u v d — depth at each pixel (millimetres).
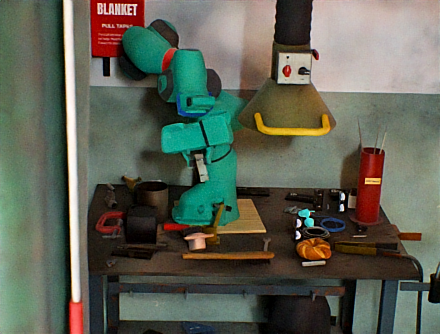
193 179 3027
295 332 2731
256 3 2819
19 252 1324
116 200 2855
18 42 1227
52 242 1472
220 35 2853
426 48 2886
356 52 2885
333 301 3211
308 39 2209
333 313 3229
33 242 1335
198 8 2820
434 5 2837
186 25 2838
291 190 2998
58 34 1363
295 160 3013
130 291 2380
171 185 3008
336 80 2916
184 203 2668
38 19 1306
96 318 2486
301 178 3037
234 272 2365
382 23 2853
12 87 1236
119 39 2808
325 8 2831
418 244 3138
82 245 1416
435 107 2959
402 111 2961
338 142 2994
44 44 1347
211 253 2392
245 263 2417
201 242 2455
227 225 2659
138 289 2448
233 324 3142
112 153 2986
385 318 2511
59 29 1362
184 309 3206
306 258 2458
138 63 2468
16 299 1351
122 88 2906
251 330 3104
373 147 2724
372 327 3254
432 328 3262
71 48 1244
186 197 2683
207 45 2863
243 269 2385
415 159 3023
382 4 2831
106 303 3189
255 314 3222
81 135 1352
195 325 3095
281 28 2192
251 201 2861
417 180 3051
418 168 3035
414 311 3234
